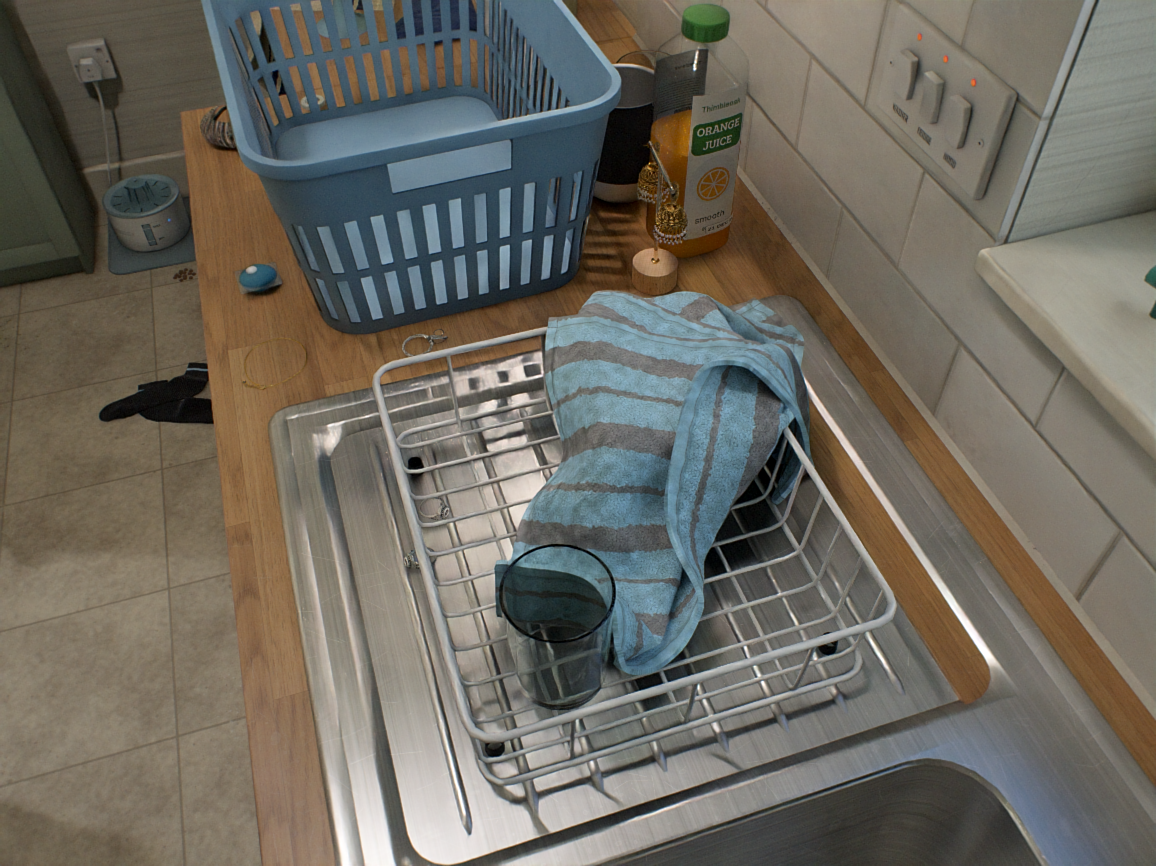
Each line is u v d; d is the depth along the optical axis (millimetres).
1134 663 704
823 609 755
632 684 713
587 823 648
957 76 723
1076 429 705
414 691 714
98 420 2147
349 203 834
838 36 879
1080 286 701
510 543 800
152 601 1837
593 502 734
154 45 2427
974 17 705
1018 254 726
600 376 766
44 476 2043
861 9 836
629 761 677
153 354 2284
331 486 839
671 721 696
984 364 789
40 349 2300
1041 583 764
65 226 2351
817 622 726
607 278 1016
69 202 2413
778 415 747
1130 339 664
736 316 905
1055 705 694
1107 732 678
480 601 764
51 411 2167
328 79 1191
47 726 1675
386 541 803
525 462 857
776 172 1056
